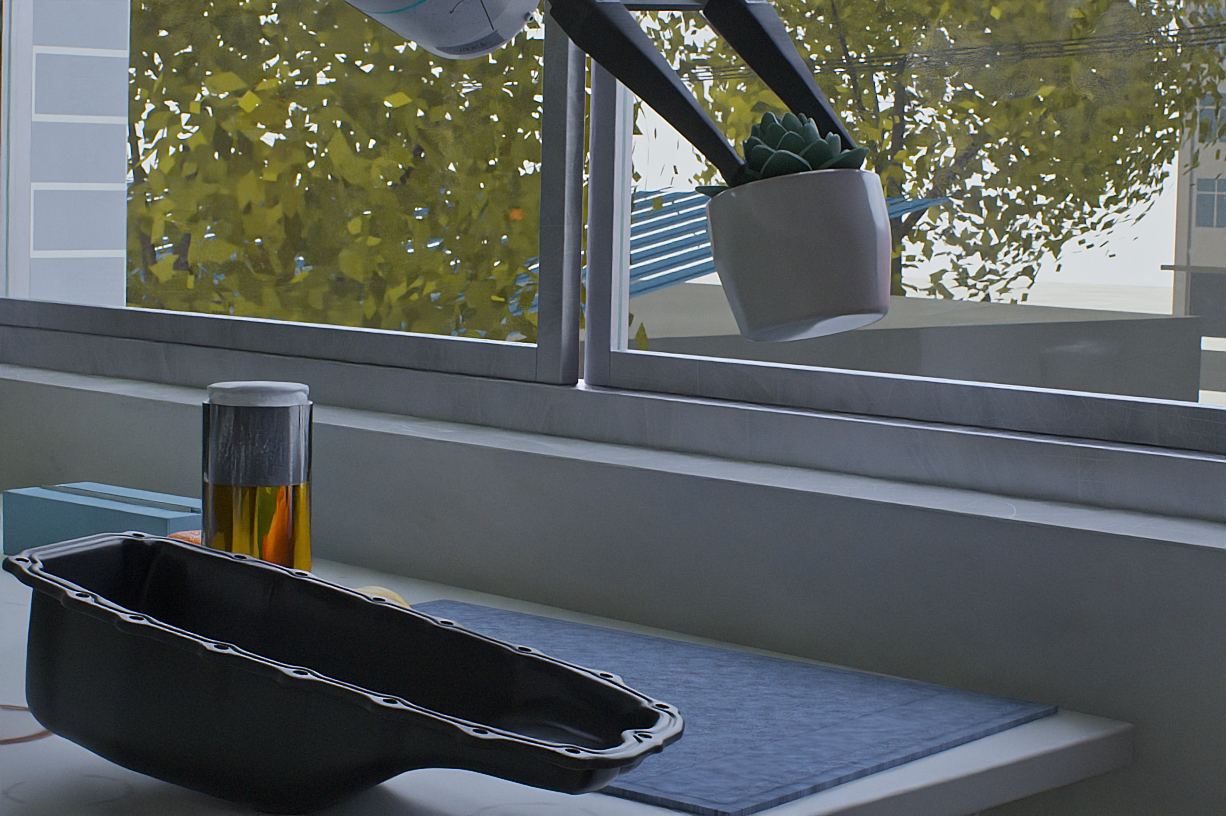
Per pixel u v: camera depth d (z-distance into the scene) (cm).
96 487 182.2
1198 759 130.5
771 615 152.6
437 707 114.3
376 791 112.6
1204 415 143.2
